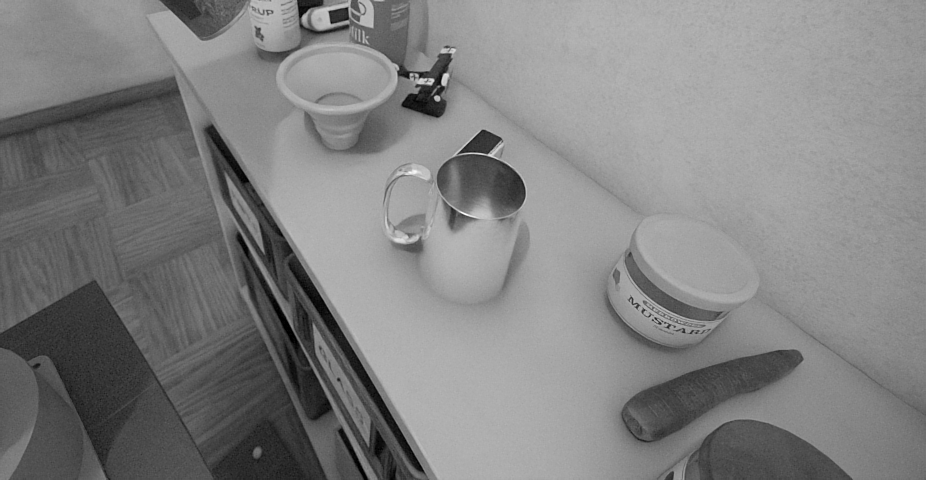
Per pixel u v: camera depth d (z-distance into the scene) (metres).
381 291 0.450
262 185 0.543
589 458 0.362
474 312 0.439
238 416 1.199
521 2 0.590
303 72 0.577
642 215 0.556
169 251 1.536
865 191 0.391
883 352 0.424
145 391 0.366
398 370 0.398
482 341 0.419
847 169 0.394
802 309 0.459
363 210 0.521
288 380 1.204
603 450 0.367
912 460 0.381
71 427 0.326
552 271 0.475
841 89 0.380
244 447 1.142
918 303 0.394
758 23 0.405
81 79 1.932
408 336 0.419
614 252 0.496
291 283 0.739
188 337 1.336
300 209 0.519
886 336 0.418
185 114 2.042
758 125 0.430
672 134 0.493
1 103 1.836
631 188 0.555
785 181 0.430
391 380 0.392
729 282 0.374
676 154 0.497
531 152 0.604
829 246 0.423
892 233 0.389
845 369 0.425
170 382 1.253
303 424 1.149
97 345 0.390
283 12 0.683
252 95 0.668
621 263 0.425
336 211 0.519
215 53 0.743
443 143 0.610
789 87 0.404
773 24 0.397
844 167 0.395
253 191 1.079
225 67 0.716
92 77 1.949
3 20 1.696
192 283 1.455
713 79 0.445
